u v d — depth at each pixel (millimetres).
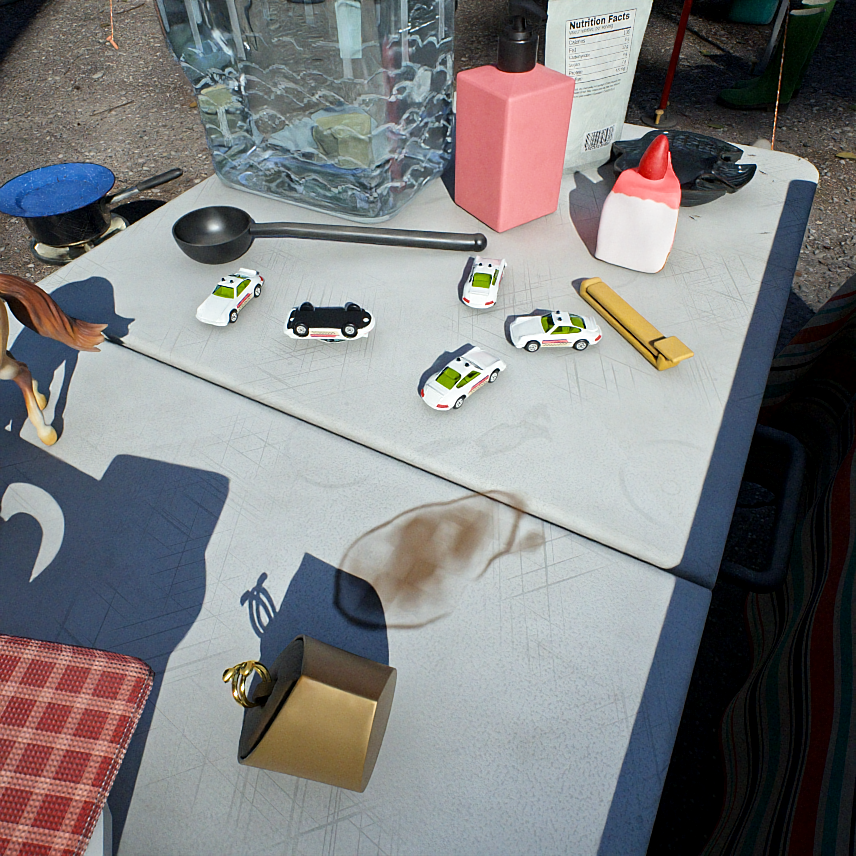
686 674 324
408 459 428
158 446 434
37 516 396
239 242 567
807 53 2541
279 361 493
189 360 496
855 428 638
